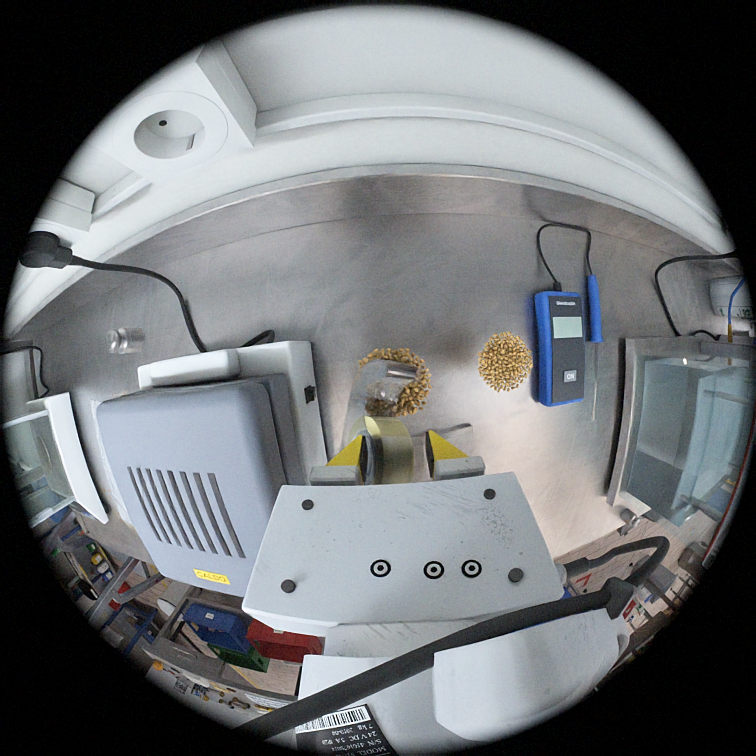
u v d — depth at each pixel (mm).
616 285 304
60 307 243
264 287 302
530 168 194
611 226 260
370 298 307
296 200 227
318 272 301
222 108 67
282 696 598
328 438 330
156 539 169
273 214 247
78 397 316
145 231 201
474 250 299
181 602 1089
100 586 1233
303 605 75
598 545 1448
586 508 359
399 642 54
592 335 305
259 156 162
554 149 153
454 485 125
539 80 73
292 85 87
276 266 299
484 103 104
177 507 163
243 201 205
